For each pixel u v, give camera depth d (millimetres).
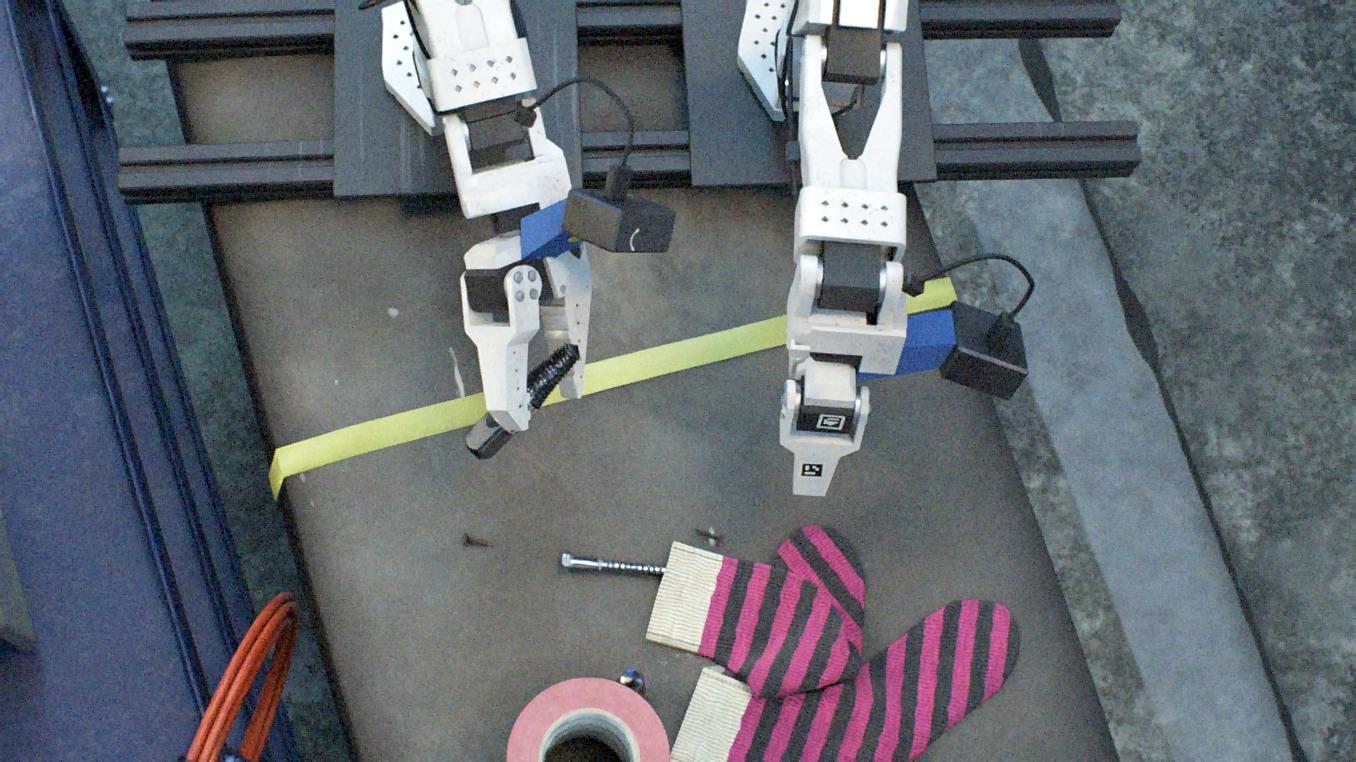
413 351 1282
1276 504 2080
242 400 2050
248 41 1309
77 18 2164
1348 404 2117
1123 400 2104
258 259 1297
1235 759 1999
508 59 1075
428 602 1234
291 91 1326
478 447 1115
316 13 1316
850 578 1249
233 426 2041
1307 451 2099
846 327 1025
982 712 1233
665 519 1258
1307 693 2023
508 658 1228
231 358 2062
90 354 1407
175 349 1966
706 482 1266
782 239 1315
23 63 1415
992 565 1261
